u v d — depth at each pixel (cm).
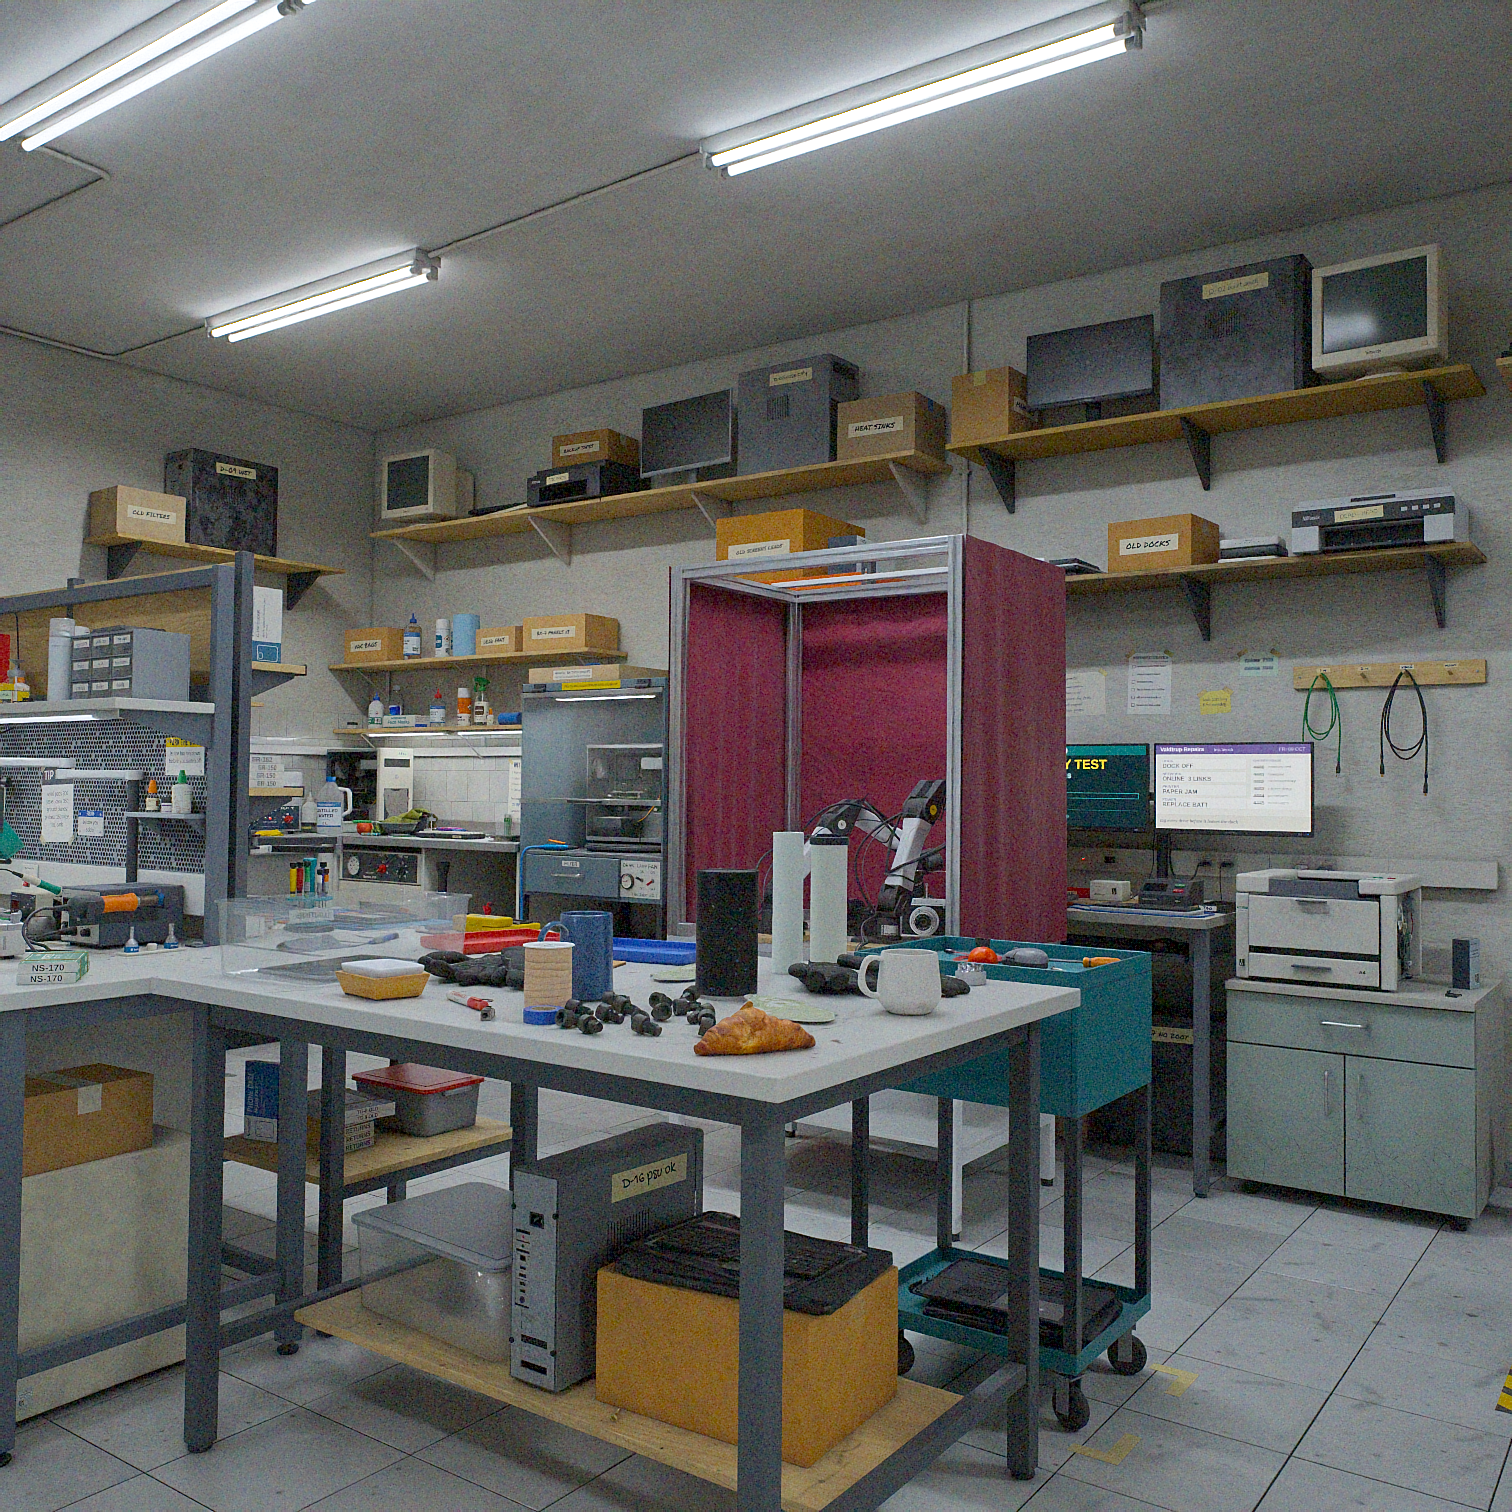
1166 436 453.2
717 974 211.0
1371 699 418.5
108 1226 250.5
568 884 520.8
